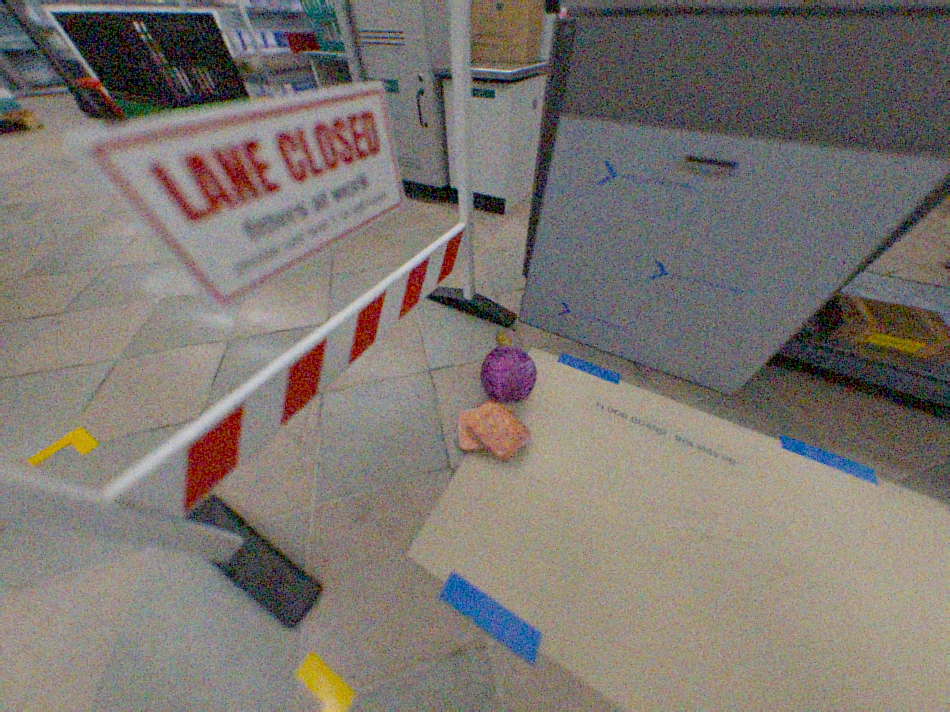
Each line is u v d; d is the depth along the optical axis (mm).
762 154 592
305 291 1218
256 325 1082
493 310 1083
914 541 638
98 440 788
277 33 2813
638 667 512
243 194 382
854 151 538
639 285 833
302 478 723
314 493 702
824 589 583
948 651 527
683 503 686
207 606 565
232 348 1007
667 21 551
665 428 812
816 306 679
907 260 1399
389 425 818
